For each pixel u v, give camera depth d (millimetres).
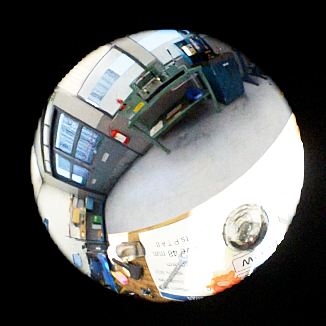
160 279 132
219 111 1198
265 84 544
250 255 63
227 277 52
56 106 511
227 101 1051
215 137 1136
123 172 2587
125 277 191
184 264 135
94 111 1059
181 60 806
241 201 133
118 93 1100
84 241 1548
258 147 689
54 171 1401
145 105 963
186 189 1159
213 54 603
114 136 1431
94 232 2147
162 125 1311
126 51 514
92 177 2281
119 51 475
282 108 374
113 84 936
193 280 93
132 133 1689
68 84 423
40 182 933
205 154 1160
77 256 845
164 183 1435
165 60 838
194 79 1115
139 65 817
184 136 1531
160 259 176
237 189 148
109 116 1331
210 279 76
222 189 865
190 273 111
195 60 780
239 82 753
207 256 119
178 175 1323
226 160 942
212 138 1164
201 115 1449
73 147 1382
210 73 743
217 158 1029
